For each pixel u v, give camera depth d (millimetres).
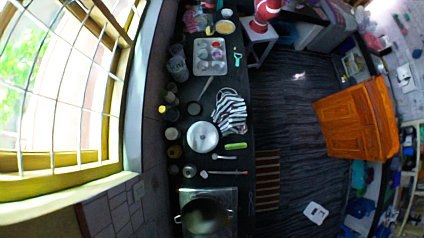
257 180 1552
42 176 139
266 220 1421
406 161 691
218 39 990
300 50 1909
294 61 1912
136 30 620
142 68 594
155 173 634
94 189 259
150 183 560
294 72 1870
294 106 1756
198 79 963
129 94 567
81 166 303
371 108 798
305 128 1688
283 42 1927
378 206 686
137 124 538
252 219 750
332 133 1442
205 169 834
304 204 1446
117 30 460
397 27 598
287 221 1399
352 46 1530
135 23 628
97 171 345
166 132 790
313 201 1446
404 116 748
